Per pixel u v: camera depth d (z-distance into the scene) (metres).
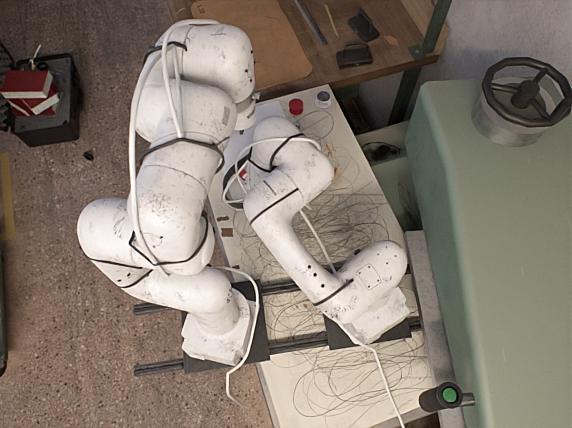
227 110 0.538
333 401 0.935
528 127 0.806
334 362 0.969
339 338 0.966
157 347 1.938
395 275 0.749
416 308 1.022
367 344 0.962
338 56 1.466
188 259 0.533
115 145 2.397
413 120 1.033
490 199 0.840
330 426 0.915
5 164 2.341
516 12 1.158
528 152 0.867
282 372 0.960
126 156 2.367
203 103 0.523
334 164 1.191
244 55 0.571
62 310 2.007
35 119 2.311
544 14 1.076
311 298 0.738
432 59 1.511
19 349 1.932
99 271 2.088
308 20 1.566
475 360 0.786
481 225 0.829
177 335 1.961
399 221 1.173
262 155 0.803
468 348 0.801
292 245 0.718
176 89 0.528
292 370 0.962
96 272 2.086
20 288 2.051
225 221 1.116
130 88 2.570
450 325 0.880
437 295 0.959
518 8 1.148
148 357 1.920
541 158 0.859
